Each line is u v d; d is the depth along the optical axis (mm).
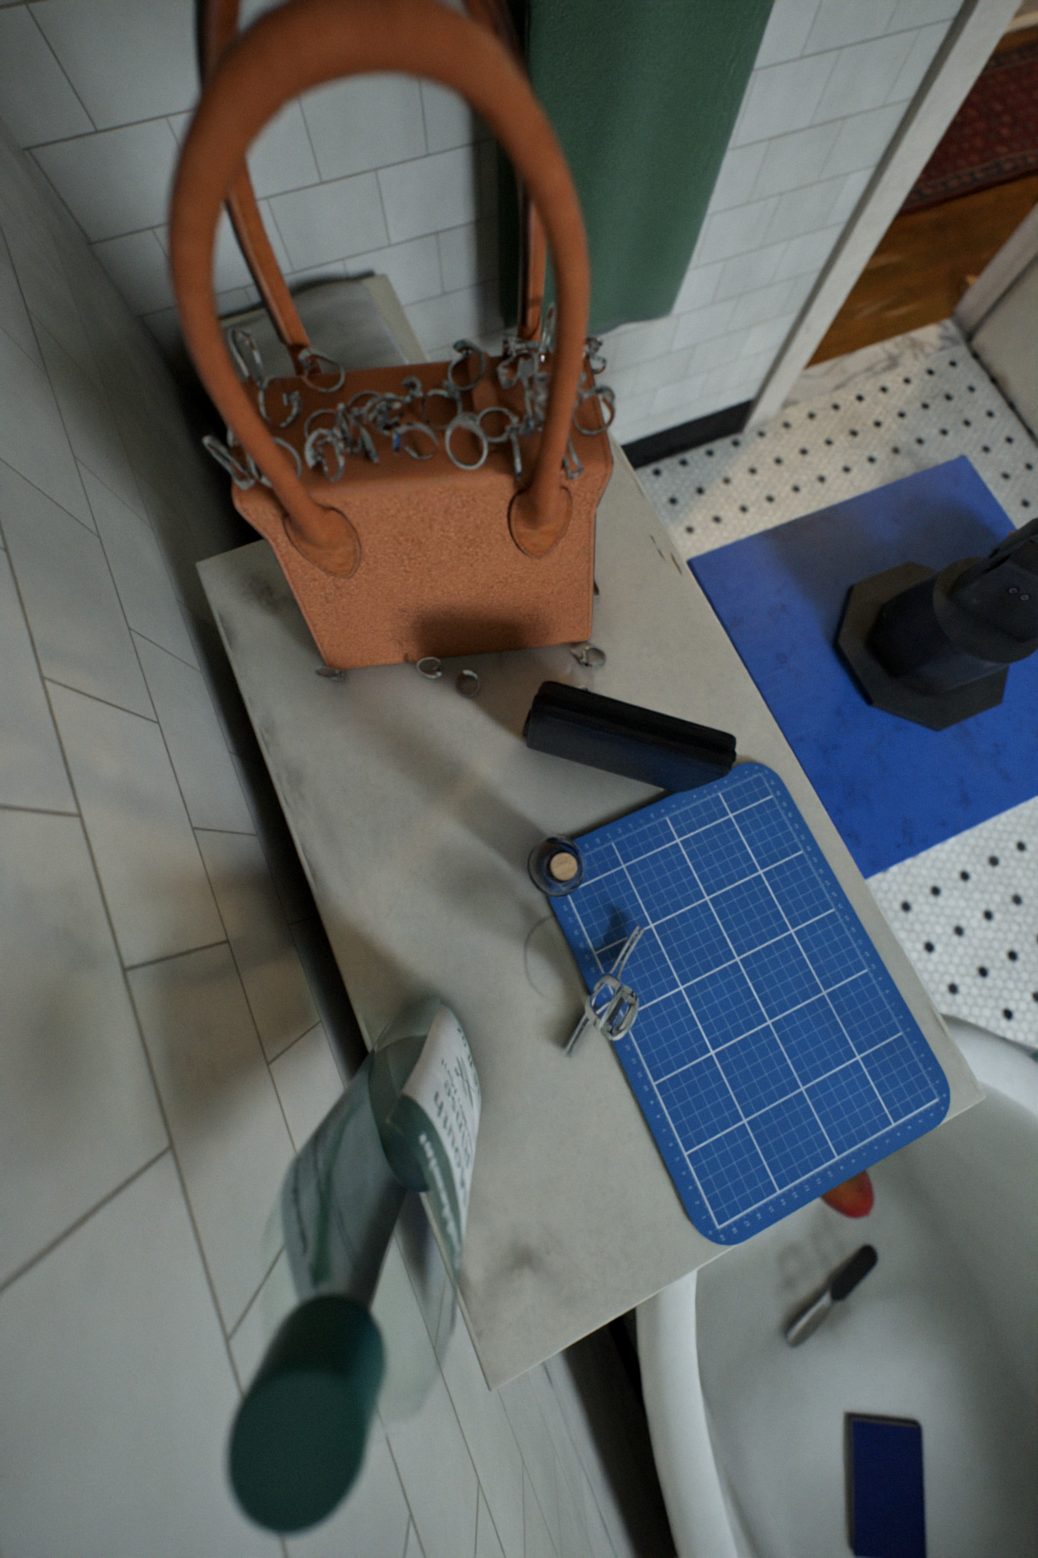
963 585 458
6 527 248
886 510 588
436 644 368
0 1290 128
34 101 480
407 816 364
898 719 533
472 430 212
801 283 1053
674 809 370
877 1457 811
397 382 237
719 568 563
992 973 1138
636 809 372
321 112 562
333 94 553
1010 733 535
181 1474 149
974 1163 760
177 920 249
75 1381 134
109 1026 188
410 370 238
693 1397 496
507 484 236
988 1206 778
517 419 216
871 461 1421
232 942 285
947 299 1561
